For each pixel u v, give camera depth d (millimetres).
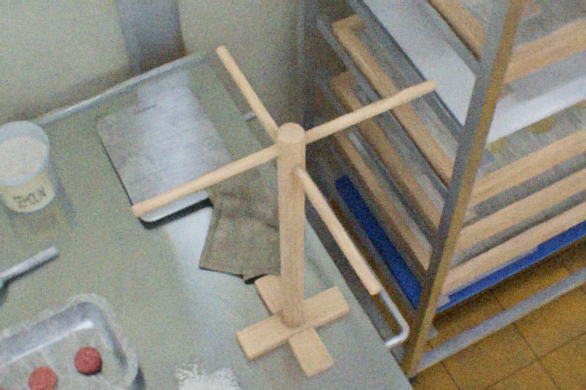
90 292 1280
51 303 1270
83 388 1199
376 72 1435
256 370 1216
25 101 1470
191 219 1346
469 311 2053
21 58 1390
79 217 1348
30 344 1228
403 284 1743
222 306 1268
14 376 1207
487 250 1613
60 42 1407
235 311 1264
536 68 1101
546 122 1398
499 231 1481
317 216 2011
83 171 1393
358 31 1509
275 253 1289
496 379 1962
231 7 1542
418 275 1585
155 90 1481
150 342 1238
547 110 1241
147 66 1524
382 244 1791
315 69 1674
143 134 1409
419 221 1476
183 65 1503
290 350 1232
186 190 855
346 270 1937
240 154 1410
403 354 1832
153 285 1286
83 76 1495
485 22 1129
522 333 2022
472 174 1202
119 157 1386
